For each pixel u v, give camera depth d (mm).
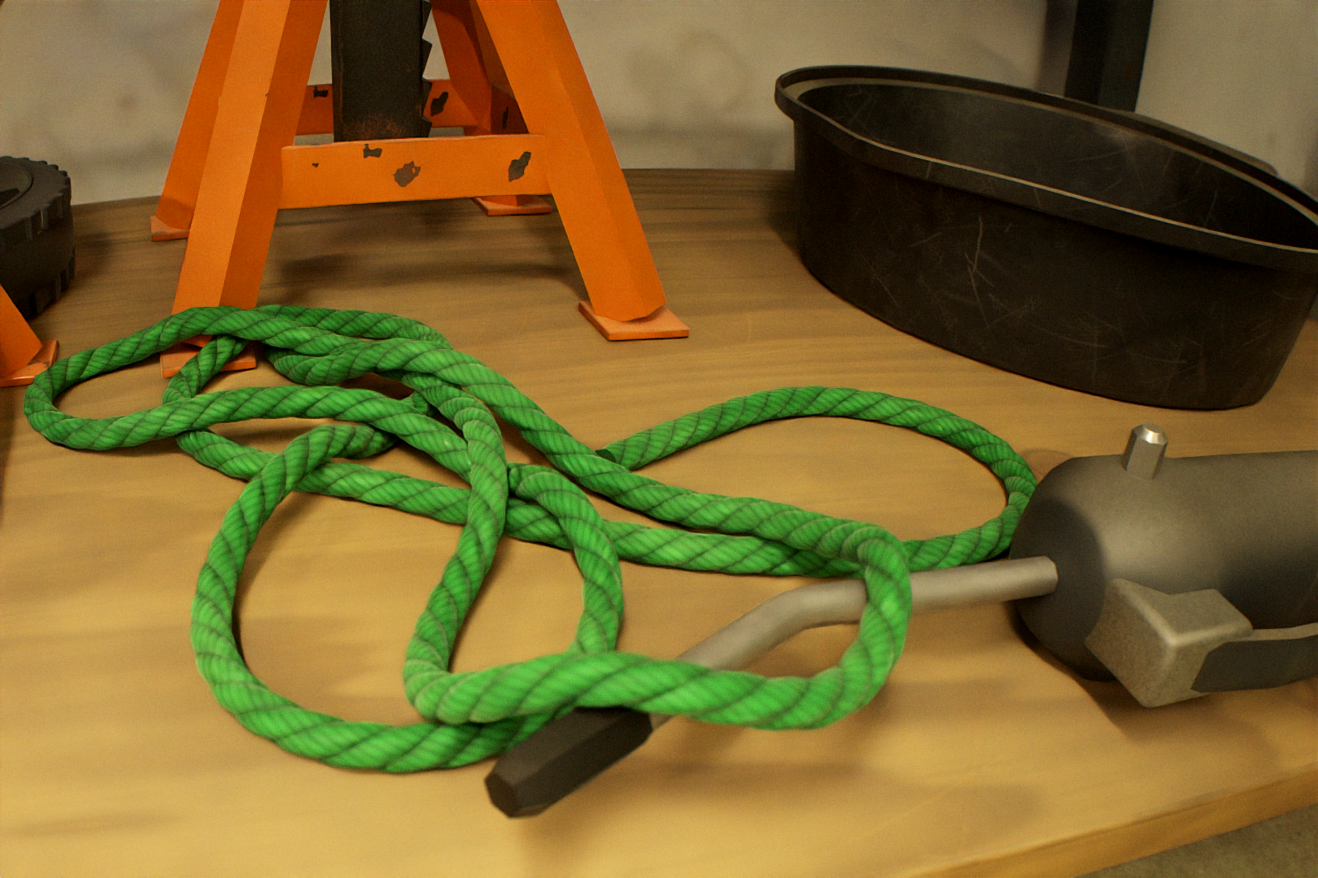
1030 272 387
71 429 375
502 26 405
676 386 408
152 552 330
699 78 662
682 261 521
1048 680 269
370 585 313
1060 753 248
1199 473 248
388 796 250
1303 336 486
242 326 408
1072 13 643
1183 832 238
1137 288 366
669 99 669
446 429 351
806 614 247
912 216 413
